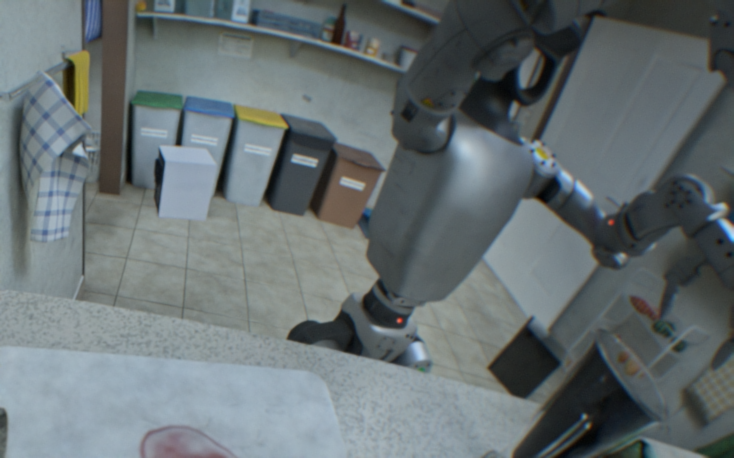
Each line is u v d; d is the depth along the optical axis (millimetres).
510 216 330
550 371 1068
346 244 2081
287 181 2116
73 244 1442
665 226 130
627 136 684
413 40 1397
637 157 659
